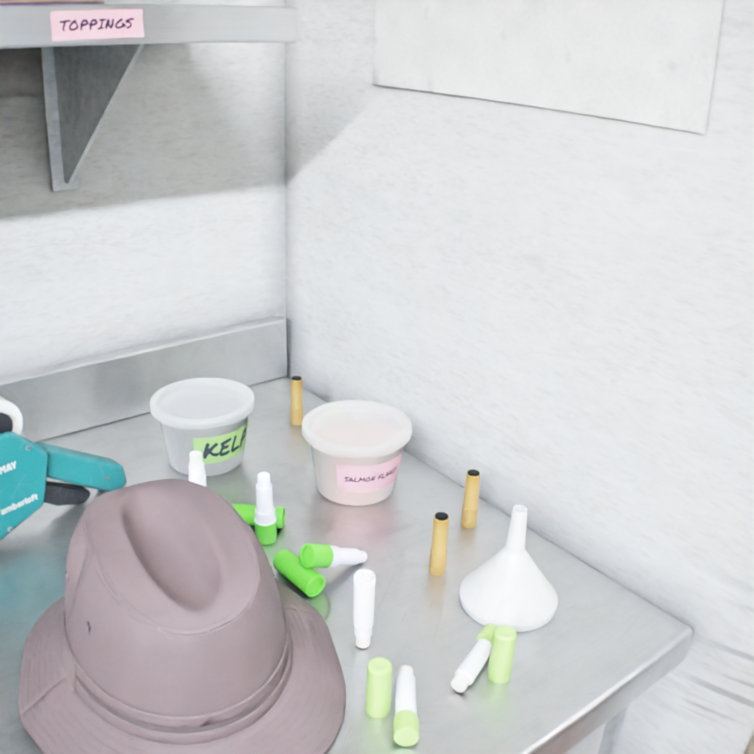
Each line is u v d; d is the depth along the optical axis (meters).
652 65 0.622
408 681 0.610
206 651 0.513
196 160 1.010
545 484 0.830
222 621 0.518
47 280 0.941
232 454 0.917
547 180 0.740
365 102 0.925
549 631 0.689
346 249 1.021
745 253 0.599
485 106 0.780
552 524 0.834
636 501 0.738
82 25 0.601
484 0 0.744
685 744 0.745
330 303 1.077
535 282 0.781
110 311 1.005
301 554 0.729
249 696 0.546
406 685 0.605
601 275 0.715
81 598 0.543
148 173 0.976
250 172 1.063
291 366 1.198
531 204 0.762
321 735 0.567
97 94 0.769
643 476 0.726
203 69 0.973
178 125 0.979
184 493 0.623
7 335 0.931
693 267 0.639
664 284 0.665
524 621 0.687
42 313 0.950
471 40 0.769
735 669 0.683
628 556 0.760
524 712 0.602
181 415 0.916
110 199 0.957
